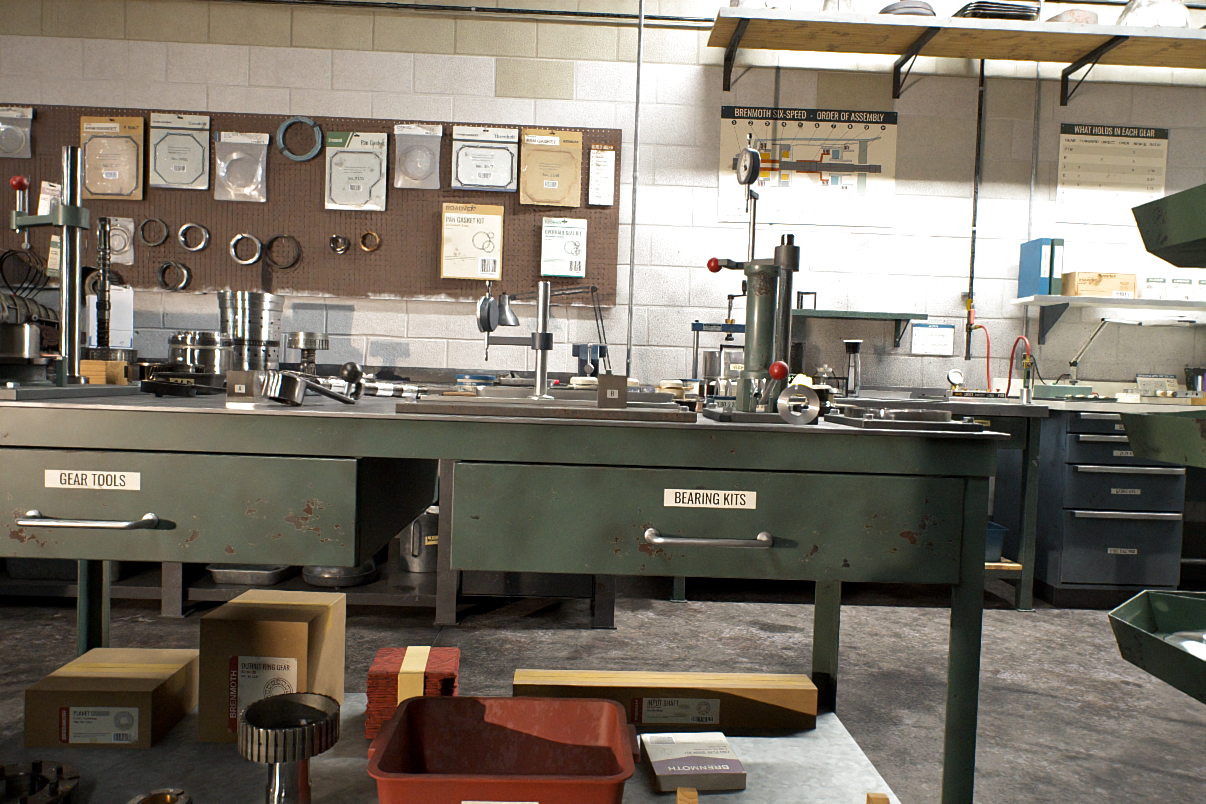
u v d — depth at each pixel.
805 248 4.122
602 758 1.471
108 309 3.119
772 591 3.709
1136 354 4.184
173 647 2.717
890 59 4.097
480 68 4.049
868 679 2.643
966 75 4.111
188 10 4.004
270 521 1.129
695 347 3.743
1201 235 1.417
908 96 4.107
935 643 3.038
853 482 1.147
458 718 1.469
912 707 2.425
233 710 1.543
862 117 4.101
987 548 3.555
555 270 4.038
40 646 2.683
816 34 3.798
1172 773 2.059
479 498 1.135
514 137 4.019
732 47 3.906
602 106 4.071
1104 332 4.176
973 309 4.076
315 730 1.230
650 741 1.549
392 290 4.048
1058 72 4.121
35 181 3.986
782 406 1.184
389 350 4.089
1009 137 4.127
